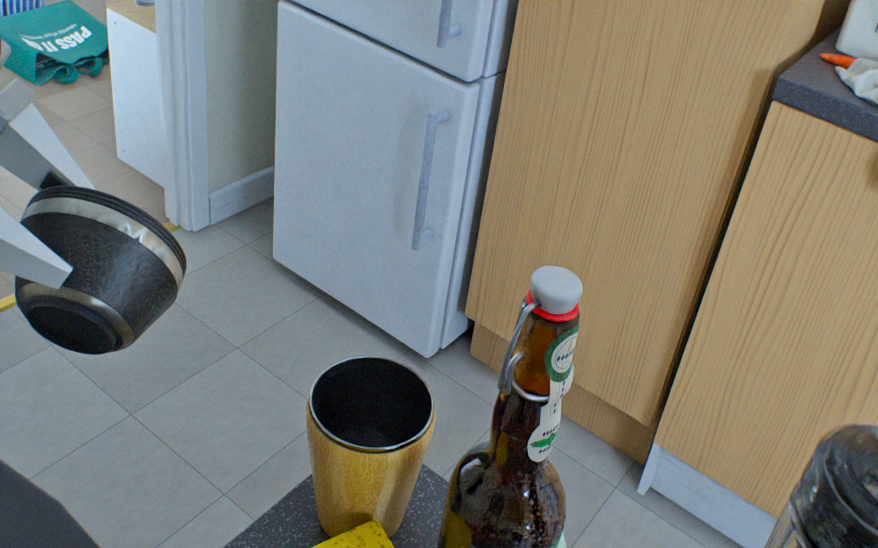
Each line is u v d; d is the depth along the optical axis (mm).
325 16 1886
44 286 372
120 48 2441
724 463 1684
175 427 1826
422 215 1811
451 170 1789
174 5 2082
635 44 1525
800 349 1502
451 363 2119
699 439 1700
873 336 1415
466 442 1914
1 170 2508
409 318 2035
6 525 117
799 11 1391
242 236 2422
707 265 1616
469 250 1993
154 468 1732
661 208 1608
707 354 1620
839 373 1474
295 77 1977
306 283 2292
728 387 1618
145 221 391
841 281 1415
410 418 545
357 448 479
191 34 2114
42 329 399
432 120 1696
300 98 1992
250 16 2270
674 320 1679
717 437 1673
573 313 394
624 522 1802
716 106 1476
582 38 1583
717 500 1795
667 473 1849
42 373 1891
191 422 1843
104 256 377
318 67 1920
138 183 2560
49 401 1830
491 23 1677
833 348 1465
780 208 1434
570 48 1605
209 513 1666
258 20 2299
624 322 1752
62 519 120
